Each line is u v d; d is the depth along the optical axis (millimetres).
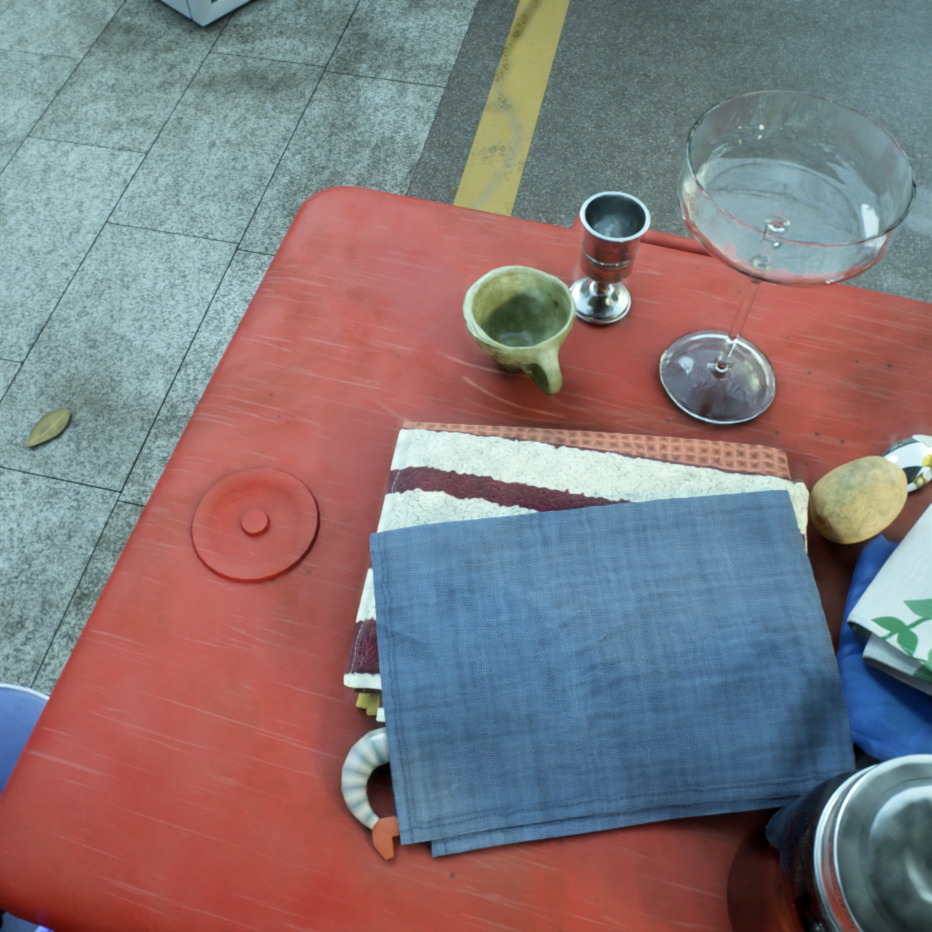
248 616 470
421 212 621
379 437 527
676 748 410
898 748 424
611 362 555
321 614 471
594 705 415
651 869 408
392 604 436
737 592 436
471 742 418
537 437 509
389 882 405
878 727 429
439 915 398
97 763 431
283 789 425
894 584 449
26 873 406
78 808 420
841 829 292
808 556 488
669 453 505
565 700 416
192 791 425
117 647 461
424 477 474
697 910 399
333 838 414
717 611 431
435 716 415
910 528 497
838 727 412
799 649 421
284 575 482
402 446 493
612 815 416
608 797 415
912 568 452
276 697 448
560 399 541
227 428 530
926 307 581
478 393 543
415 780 415
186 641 463
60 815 418
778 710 411
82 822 417
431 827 412
